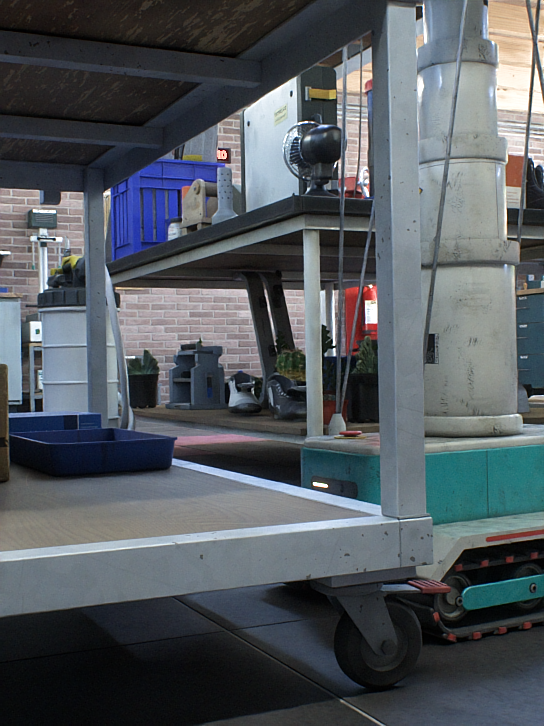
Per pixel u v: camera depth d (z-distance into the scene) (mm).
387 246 1034
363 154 9126
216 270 4086
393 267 1026
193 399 3921
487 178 1471
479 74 1480
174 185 3971
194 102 1602
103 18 1222
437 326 1468
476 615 1338
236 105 1473
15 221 7796
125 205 3993
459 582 1284
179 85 1520
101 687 1110
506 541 1278
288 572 966
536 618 1320
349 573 994
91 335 2099
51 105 1620
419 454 1036
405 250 1032
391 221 1027
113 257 4125
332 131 2614
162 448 1568
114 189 4128
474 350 1453
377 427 2718
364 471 1345
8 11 1191
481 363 1453
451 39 1474
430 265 1475
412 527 1026
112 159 2029
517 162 2890
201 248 3282
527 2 1380
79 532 991
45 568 867
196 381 3925
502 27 7242
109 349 3391
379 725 977
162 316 8293
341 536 991
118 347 3209
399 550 1019
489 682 1100
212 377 3959
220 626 1364
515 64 8095
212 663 1191
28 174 2083
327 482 1421
